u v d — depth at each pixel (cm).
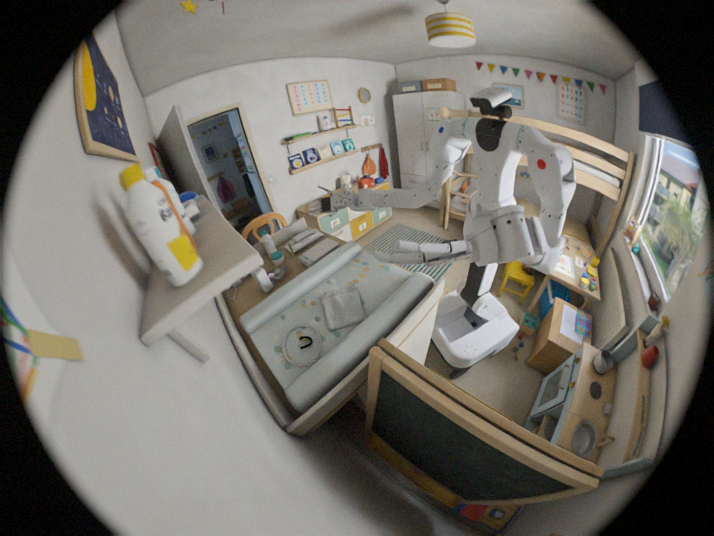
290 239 128.5
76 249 8.6
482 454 27.4
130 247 23.8
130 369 11.4
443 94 190.4
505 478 23.8
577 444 37.2
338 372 53.3
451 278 203.4
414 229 282.6
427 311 70.6
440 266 218.7
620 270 76.3
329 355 57.5
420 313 65.5
